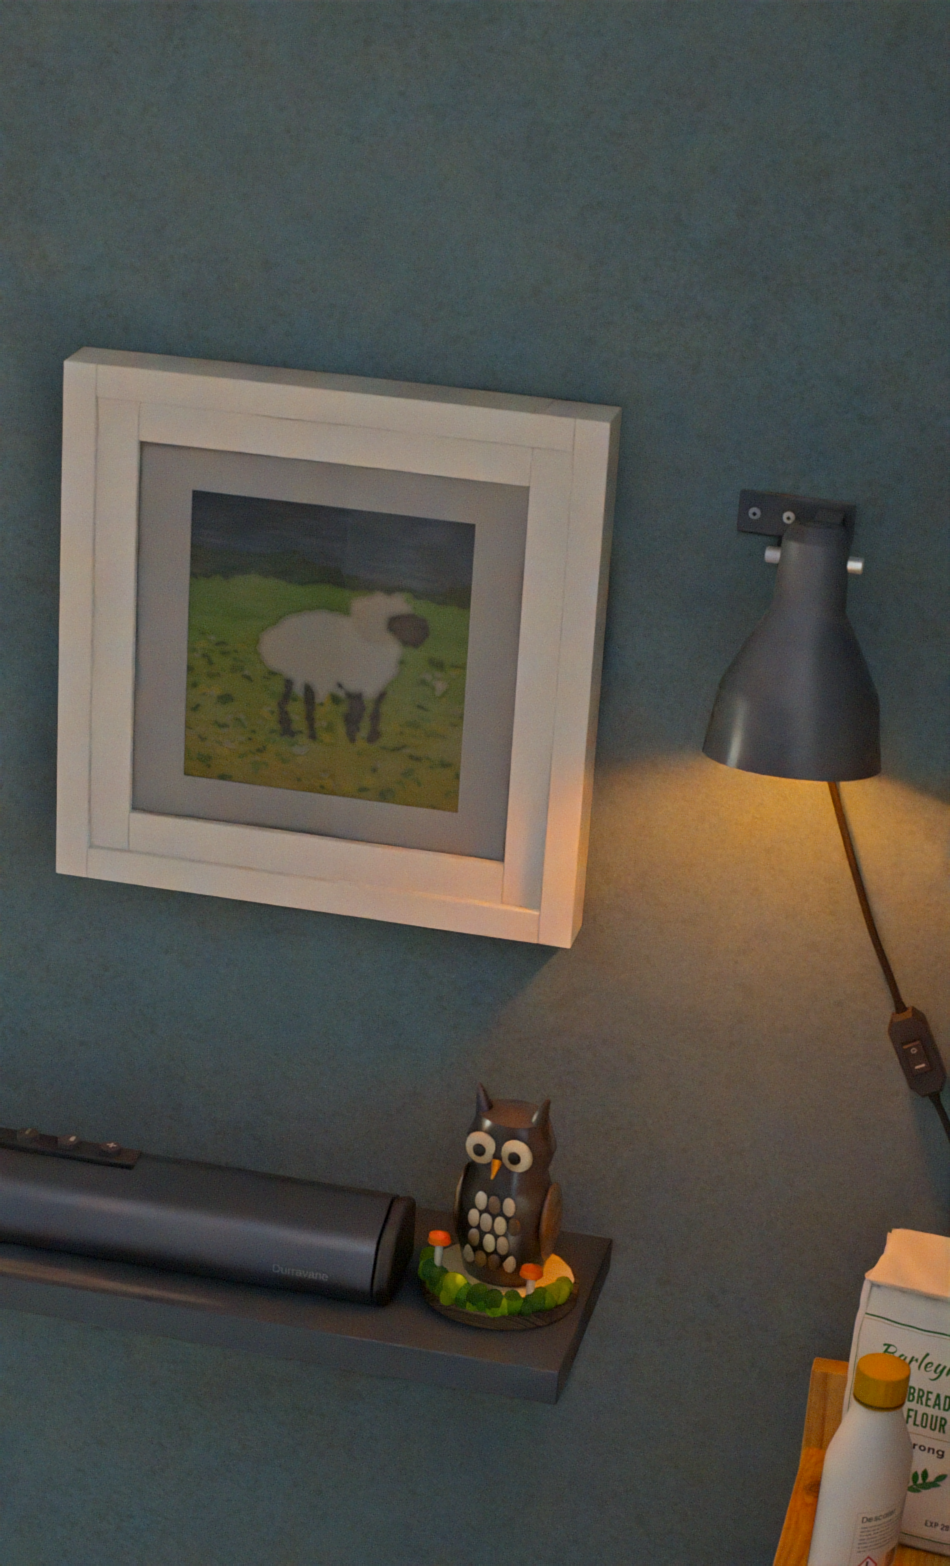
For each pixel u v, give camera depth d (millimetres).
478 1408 2509
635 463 2196
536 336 2178
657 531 2211
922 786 2237
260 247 2197
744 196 2109
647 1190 2404
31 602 2336
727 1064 2351
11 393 2278
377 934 2375
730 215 2116
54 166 2207
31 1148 2370
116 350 2245
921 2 2035
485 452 2181
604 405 2182
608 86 2102
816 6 2051
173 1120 2473
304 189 2174
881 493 2165
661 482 2197
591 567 2188
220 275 2211
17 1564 2669
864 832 2260
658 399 2175
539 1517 2535
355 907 2326
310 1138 2452
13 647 2353
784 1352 2430
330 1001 2404
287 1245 2314
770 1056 2341
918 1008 2300
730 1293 2421
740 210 2114
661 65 2088
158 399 2212
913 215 2089
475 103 2126
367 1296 2311
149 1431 2587
